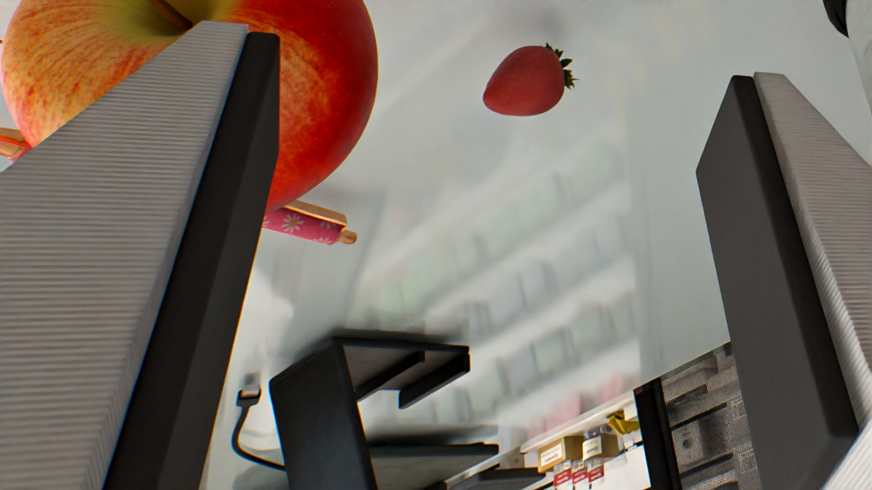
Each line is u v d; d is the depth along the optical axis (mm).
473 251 440
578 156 388
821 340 58
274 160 67
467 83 326
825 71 377
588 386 672
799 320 59
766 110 74
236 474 647
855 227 64
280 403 487
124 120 52
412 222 401
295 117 204
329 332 479
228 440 583
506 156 374
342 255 411
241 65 59
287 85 200
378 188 371
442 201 392
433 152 358
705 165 80
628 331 591
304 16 206
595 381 666
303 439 473
